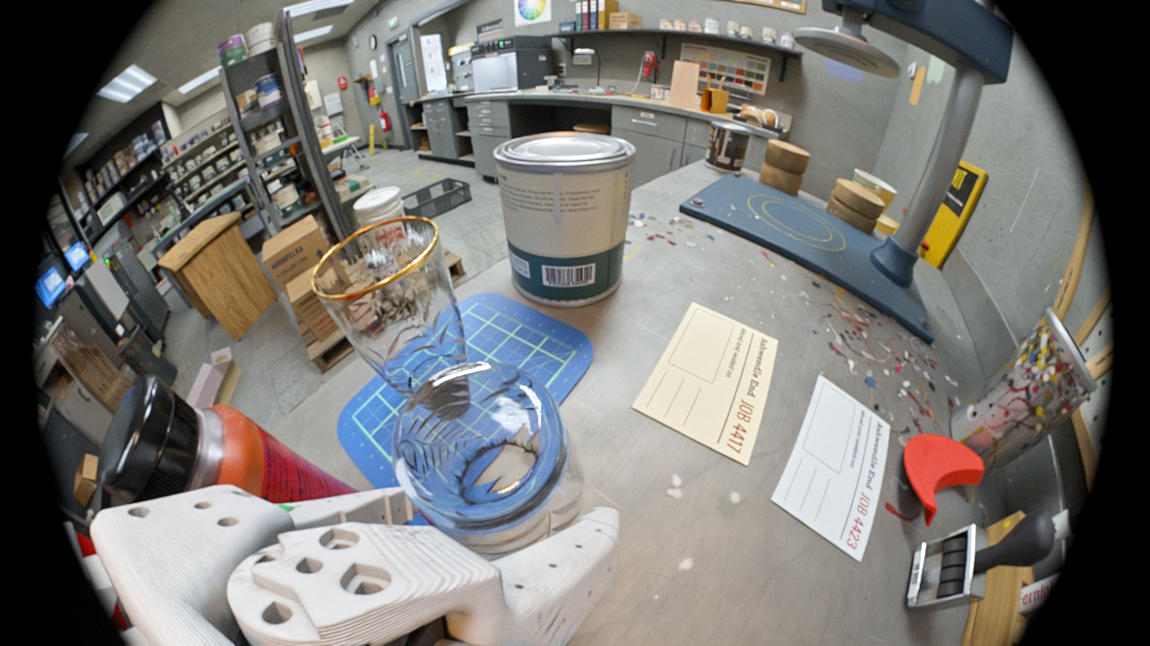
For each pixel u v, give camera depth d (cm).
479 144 252.1
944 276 35.2
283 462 6.6
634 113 152.7
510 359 22.3
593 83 202.1
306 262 125.3
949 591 5.2
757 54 120.2
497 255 190.5
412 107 337.2
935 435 15.0
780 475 16.0
